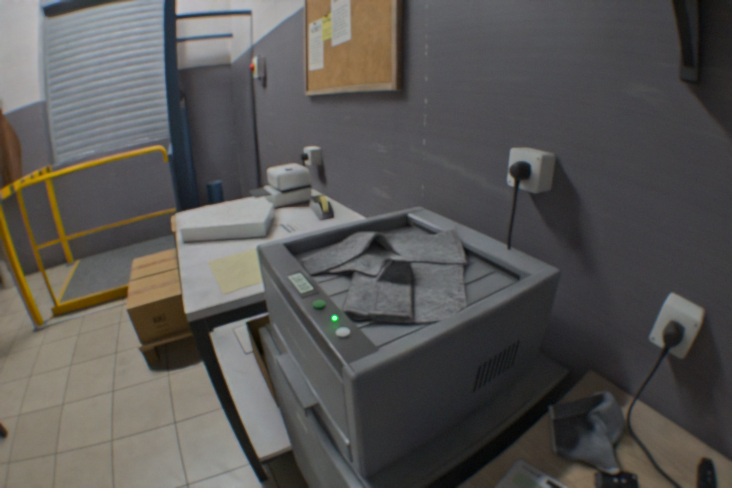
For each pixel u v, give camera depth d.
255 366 1.374
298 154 1.690
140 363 1.515
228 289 0.773
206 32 2.583
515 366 0.562
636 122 0.410
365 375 0.343
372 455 0.417
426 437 0.481
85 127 2.383
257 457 0.964
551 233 0.612
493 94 0.640
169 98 1.894
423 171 0.902
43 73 1.879
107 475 0.897
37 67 1.735
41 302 1.915
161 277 1.656
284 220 1.204
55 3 1.600
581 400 0.461
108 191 2.628
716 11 0.226
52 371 1.320
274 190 1.356
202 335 0.721
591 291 0.558
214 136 3.062
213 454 1.106
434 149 0.842
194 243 1.025
